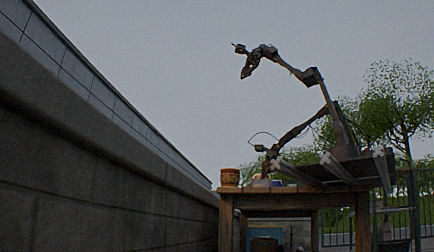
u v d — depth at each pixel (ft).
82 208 1.279
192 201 3.497
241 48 4.413
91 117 1.288
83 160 1.316
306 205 3.857
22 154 0.908
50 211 1.043
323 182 4.032
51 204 1.054
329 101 3.629
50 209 1.044
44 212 1.005
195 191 3.384
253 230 10.963
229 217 3.903
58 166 1.121
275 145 4.637
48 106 0.980
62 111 1.068
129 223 1.779
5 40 0.743
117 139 1.546
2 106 0.812
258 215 7.703
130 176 1.837
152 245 2.144
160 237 2.333
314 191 3.709
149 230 2.106
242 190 3.977
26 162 0.927
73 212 1.203
